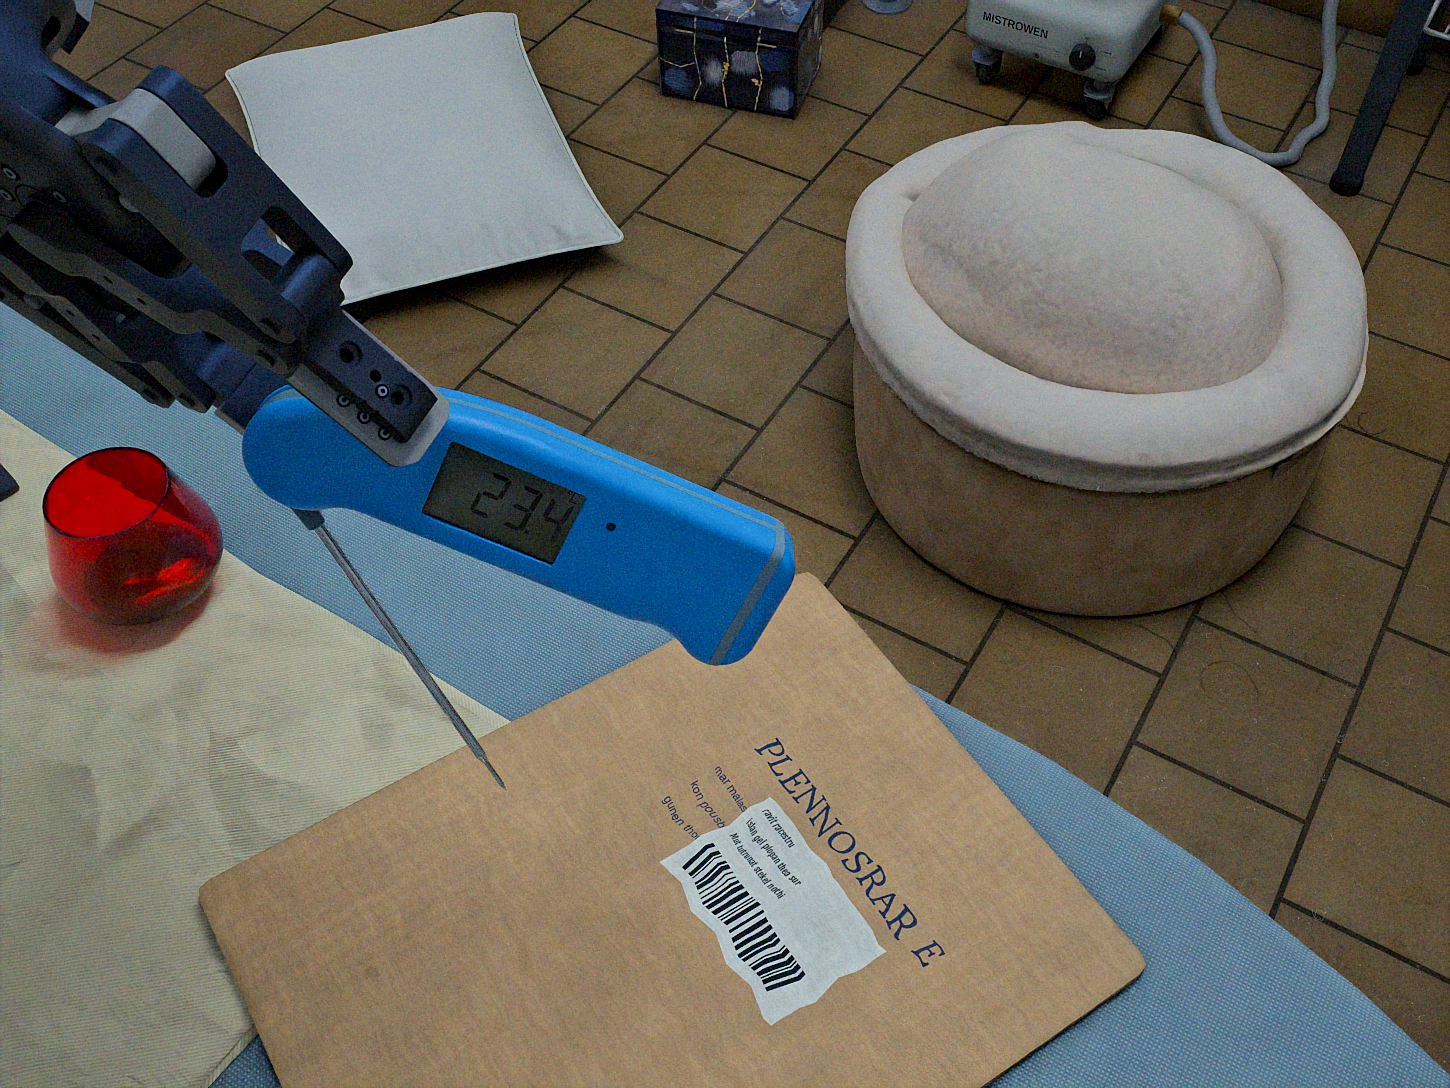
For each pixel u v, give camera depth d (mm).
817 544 1818
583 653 607
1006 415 1526
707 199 2255
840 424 1949
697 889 535
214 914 527
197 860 547
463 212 2049
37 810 561
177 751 577
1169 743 1632
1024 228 1541
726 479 1888
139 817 559
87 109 316
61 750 578
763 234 2201
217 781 568
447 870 539
